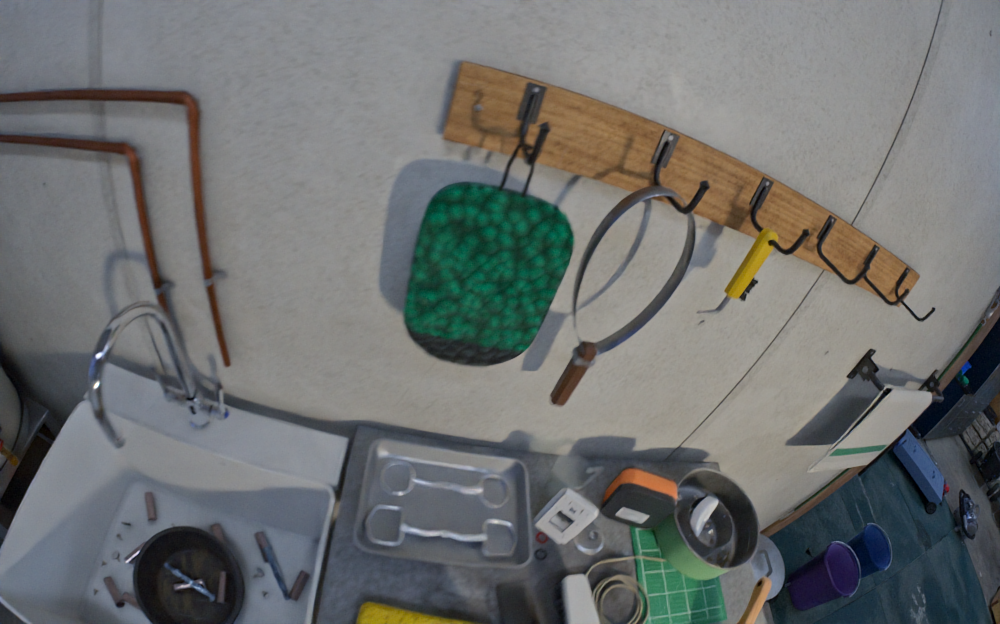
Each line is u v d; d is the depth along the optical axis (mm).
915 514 1760
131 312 411
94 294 597
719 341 639
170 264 554
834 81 360
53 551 397
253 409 779
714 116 416
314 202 497
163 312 492
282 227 518
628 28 364
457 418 762
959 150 364
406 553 596
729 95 397
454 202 408
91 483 571
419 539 623
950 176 399
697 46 367
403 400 732
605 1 348
